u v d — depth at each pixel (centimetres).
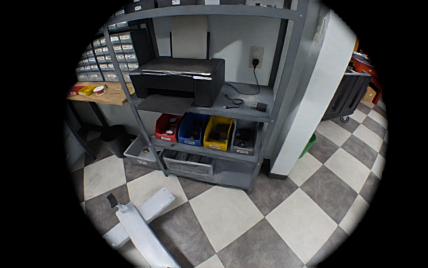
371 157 144.9
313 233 93.0
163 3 47.5
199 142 90.8
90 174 122.4
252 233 94.9
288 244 88.8
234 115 65.8
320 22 54.8
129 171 128.6
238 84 88.0
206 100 64.5
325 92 68.6
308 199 112.9
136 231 76.1
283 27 65.2
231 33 72.6
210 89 60.7
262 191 118.8
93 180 118.1
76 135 111.5
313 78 65.5
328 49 55.5
